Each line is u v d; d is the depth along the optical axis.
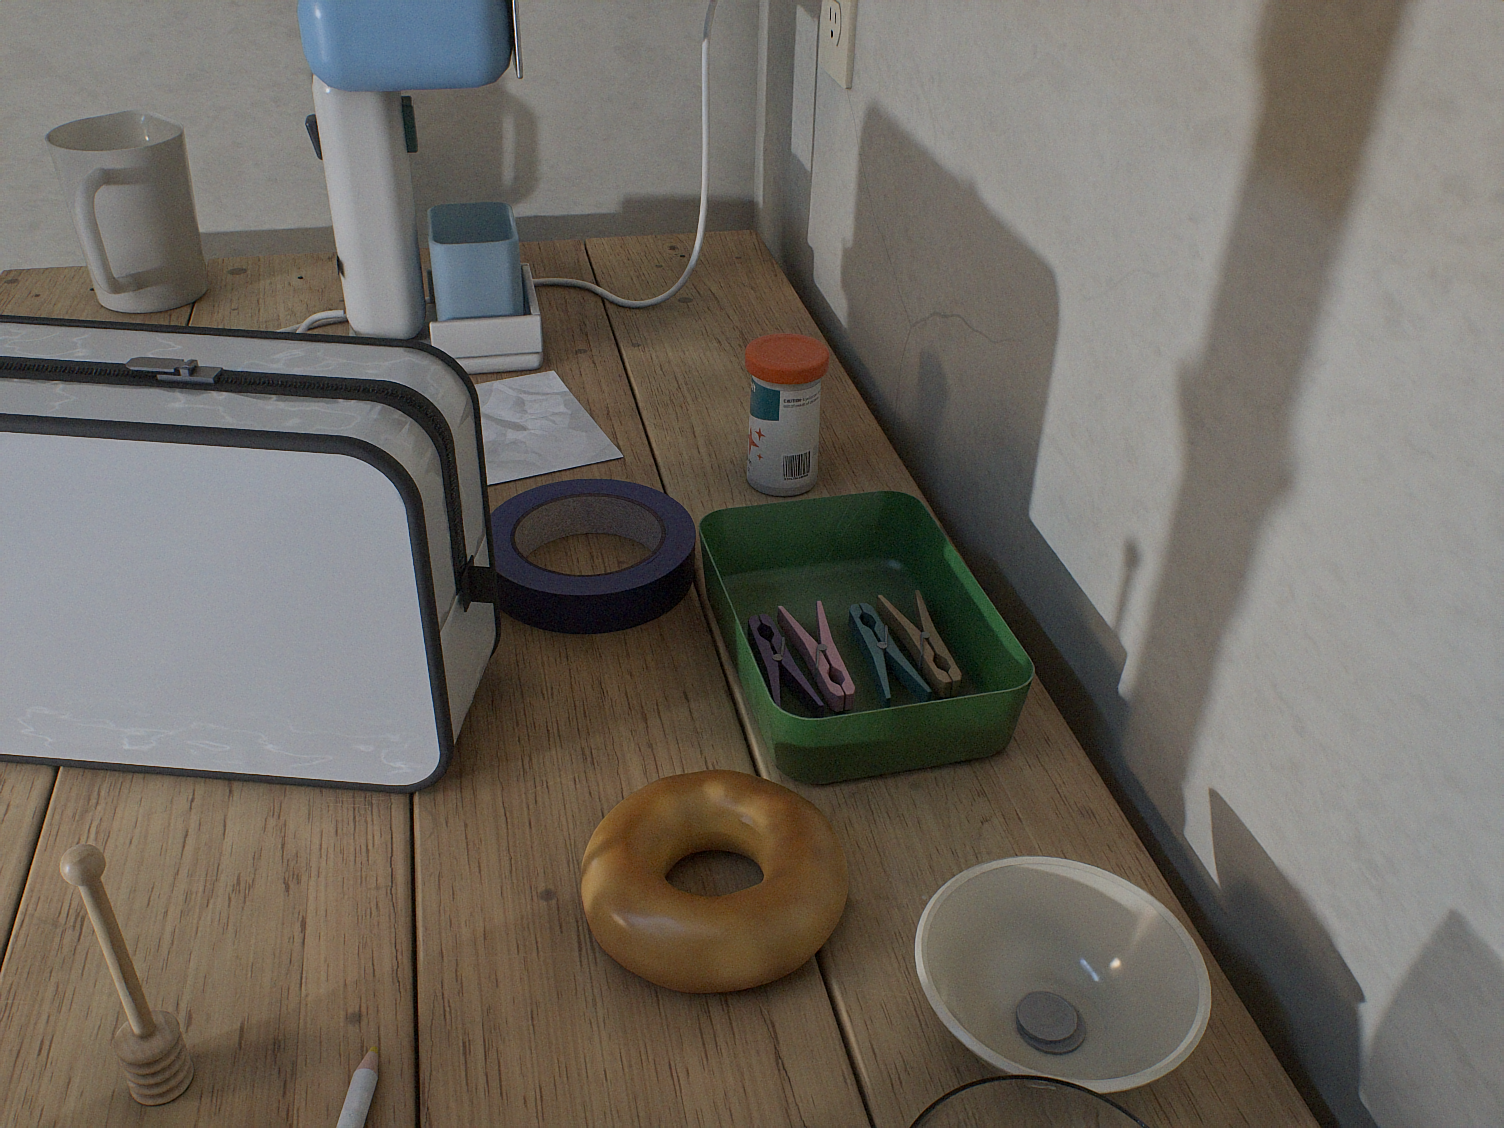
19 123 1.077
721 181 1.231
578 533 0.749
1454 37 0.375
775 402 0.754
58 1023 0.477
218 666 0.541
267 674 0.542
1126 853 0.559
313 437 0.482
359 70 0.779
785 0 1.066
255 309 0.989
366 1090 0.449
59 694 0.558
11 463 0.497
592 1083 0.463
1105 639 0.626
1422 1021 0.432
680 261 1.090
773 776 0.592
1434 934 0.422
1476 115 0.370
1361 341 0.427
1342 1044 0.476
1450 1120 0.423
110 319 0.968
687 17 1.144
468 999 0.490
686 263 1.087
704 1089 0.462
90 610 0.531
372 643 0.530
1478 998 0.405
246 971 0.498
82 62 1.063
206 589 0.520
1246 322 0.488
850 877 0.544
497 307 0.969
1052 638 0.685
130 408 0.499
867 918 0.527
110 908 0.412
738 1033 0.481
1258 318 0.480
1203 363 0.519
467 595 0.562
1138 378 0.570
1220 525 0.519
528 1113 0.453
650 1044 0.477
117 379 0.518
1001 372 0.715
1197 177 0.510
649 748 0.605
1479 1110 0.410
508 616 0.685
